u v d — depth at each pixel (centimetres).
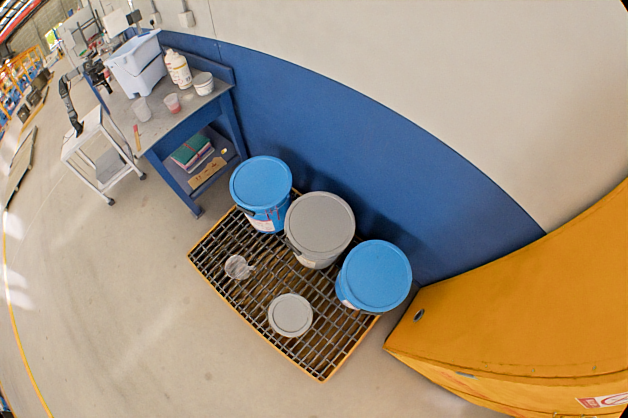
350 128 80.5
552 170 34.8
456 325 65.3
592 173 24.0
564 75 19.4
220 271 122.9
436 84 46.4
